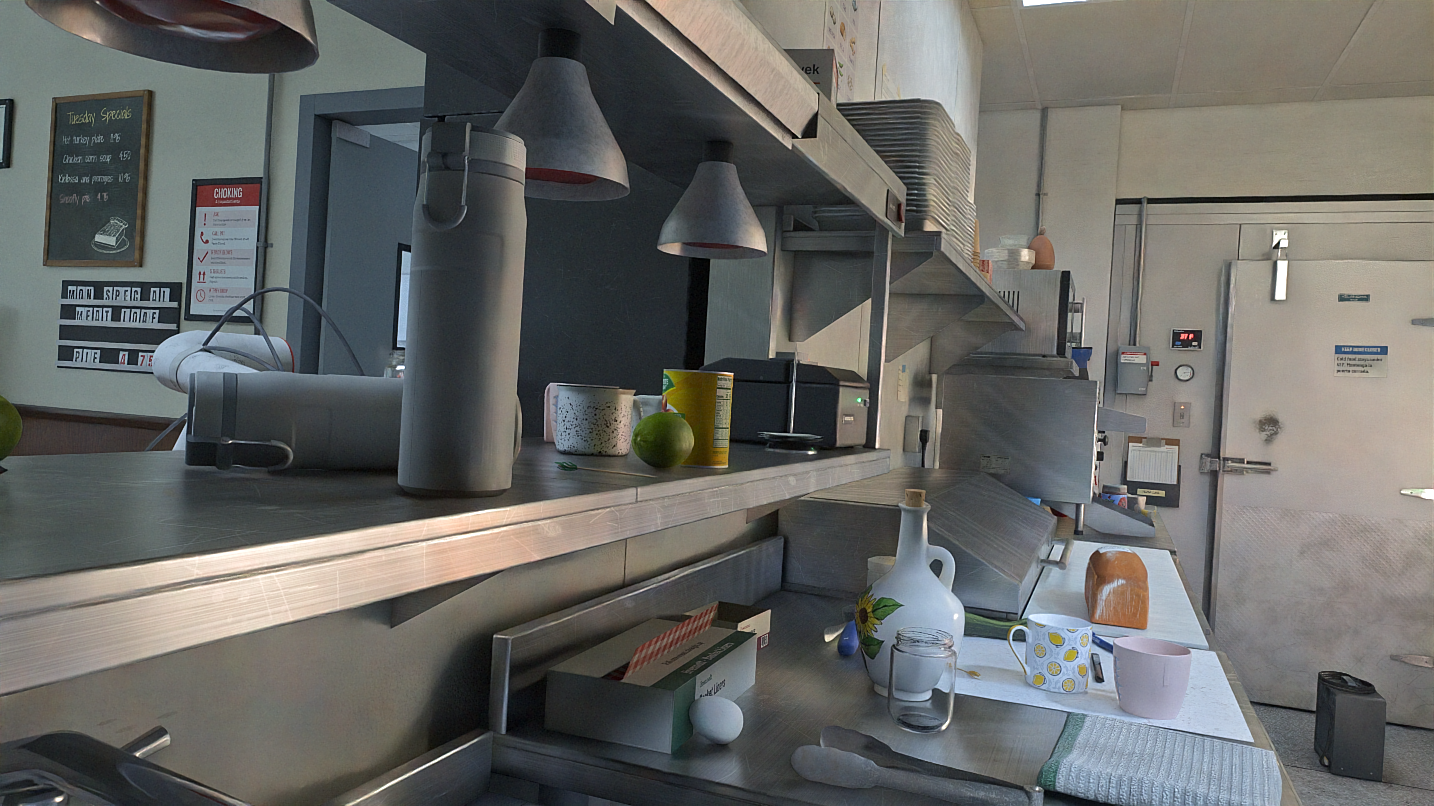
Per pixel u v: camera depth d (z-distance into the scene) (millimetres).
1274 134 4649
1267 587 4452
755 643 1211
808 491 1252
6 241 3710
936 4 3128
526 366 2010
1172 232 4714
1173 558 2627
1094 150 4853
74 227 3553
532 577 1103
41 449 3614
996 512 2267
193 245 3327
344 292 3247
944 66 3323
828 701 1161
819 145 1210
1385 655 4279
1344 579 4341
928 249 1727
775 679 1239
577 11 917
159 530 459
